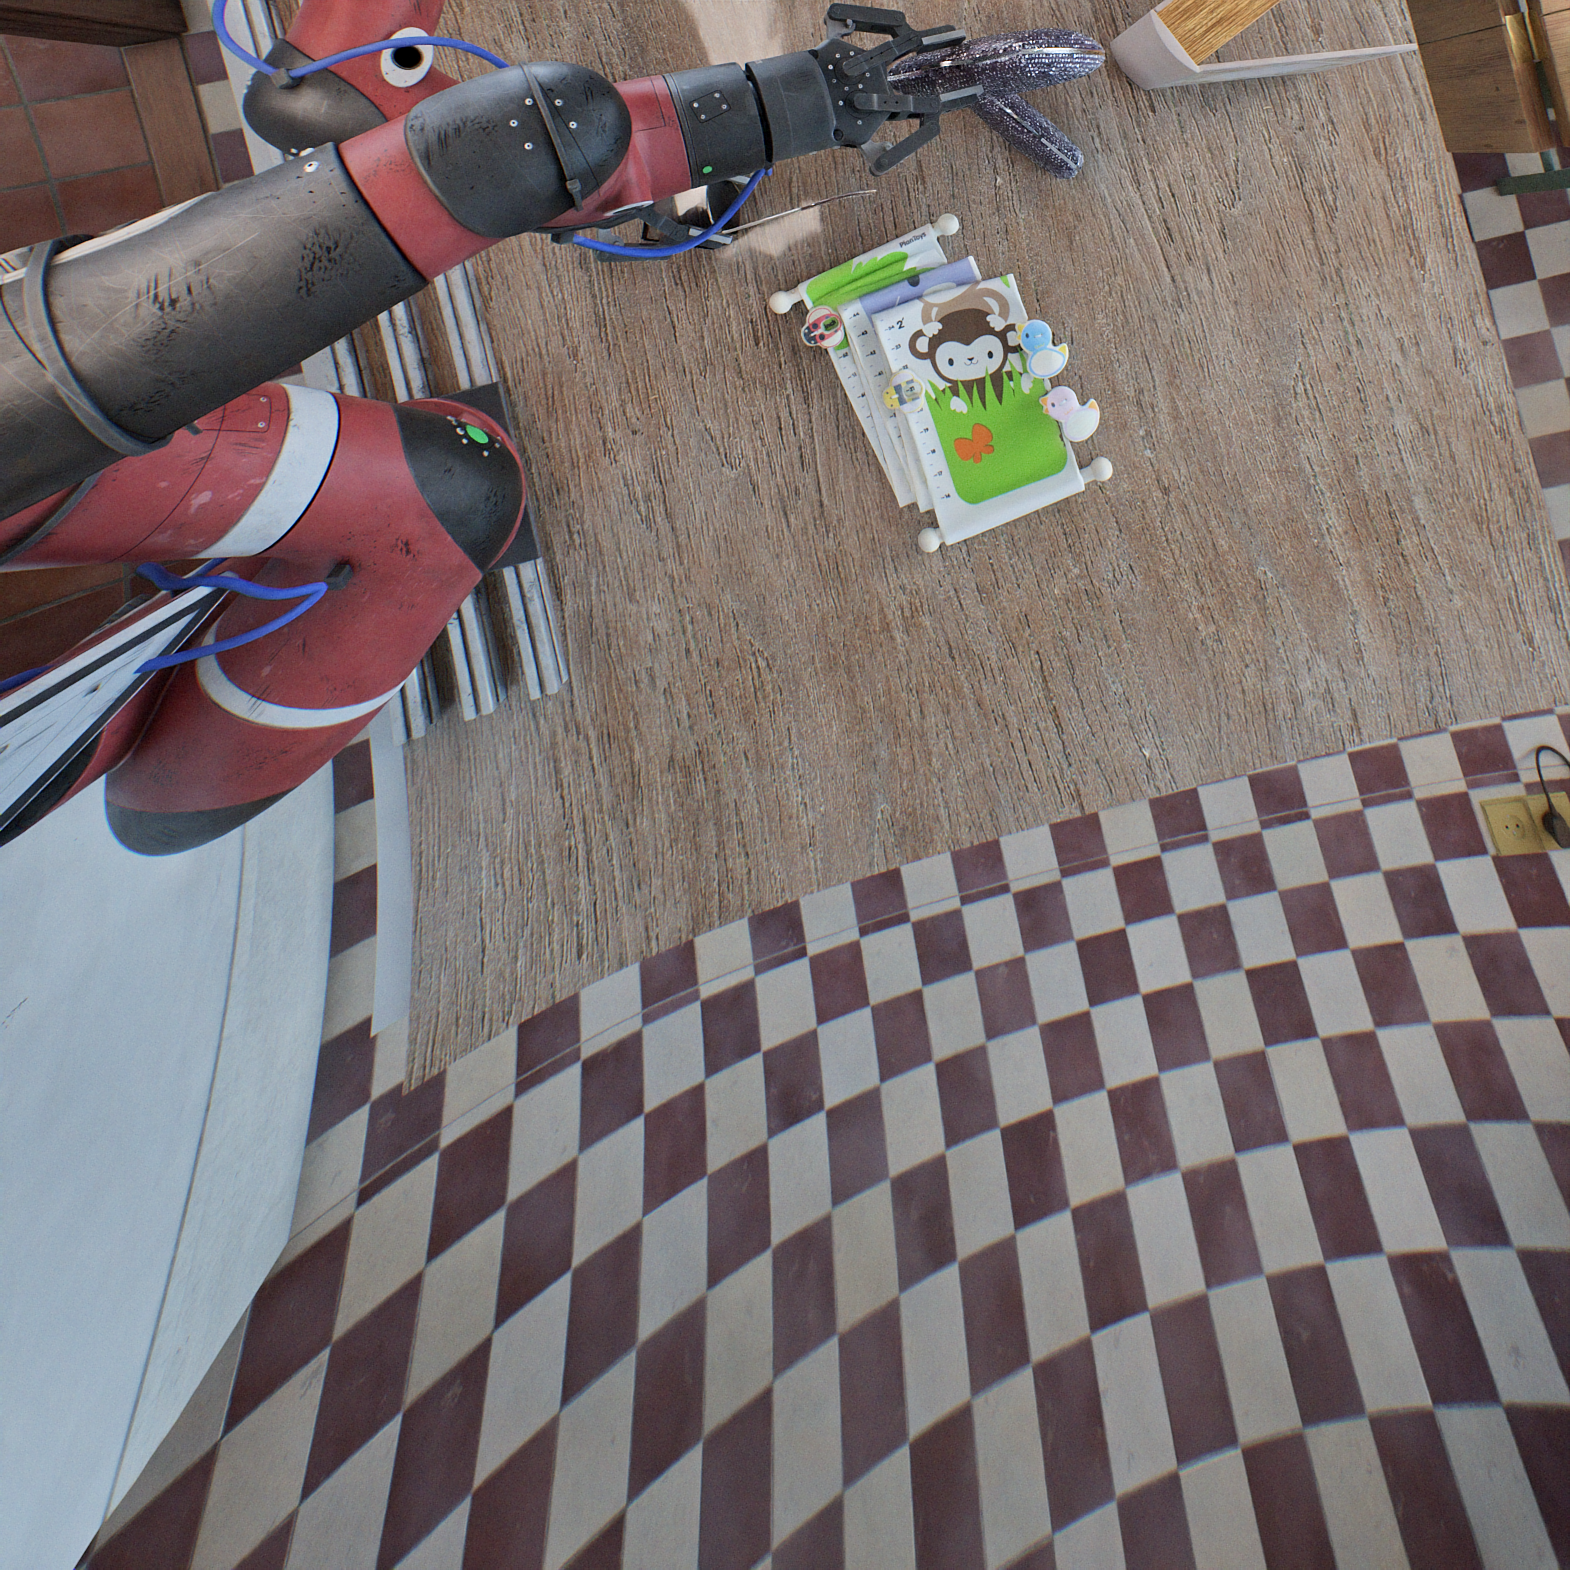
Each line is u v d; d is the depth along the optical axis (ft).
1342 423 3.830
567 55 3.864
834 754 3.803
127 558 2.173
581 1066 6.588
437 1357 6.570
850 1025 6.585
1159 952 6.593
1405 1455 6.560
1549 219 6.699
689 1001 6.589
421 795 3.802
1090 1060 6.582
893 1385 6.560
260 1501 6.567
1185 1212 6.570
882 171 2.421
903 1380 6.560
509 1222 6.576
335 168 1.605
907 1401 6.560
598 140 1.802
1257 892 6.600
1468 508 3.823
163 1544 6.569
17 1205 5.557
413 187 1.631
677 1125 6.579
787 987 6.590
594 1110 6.581
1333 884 6.602
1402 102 3.859
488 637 3.776
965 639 3.812
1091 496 3.824
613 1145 6.578
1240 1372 6.561
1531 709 3.807
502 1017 3.787
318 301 1.569
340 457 2.343
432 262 1.667
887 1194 6.571
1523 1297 6.571
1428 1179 6.576
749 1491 6.556
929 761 3.802
